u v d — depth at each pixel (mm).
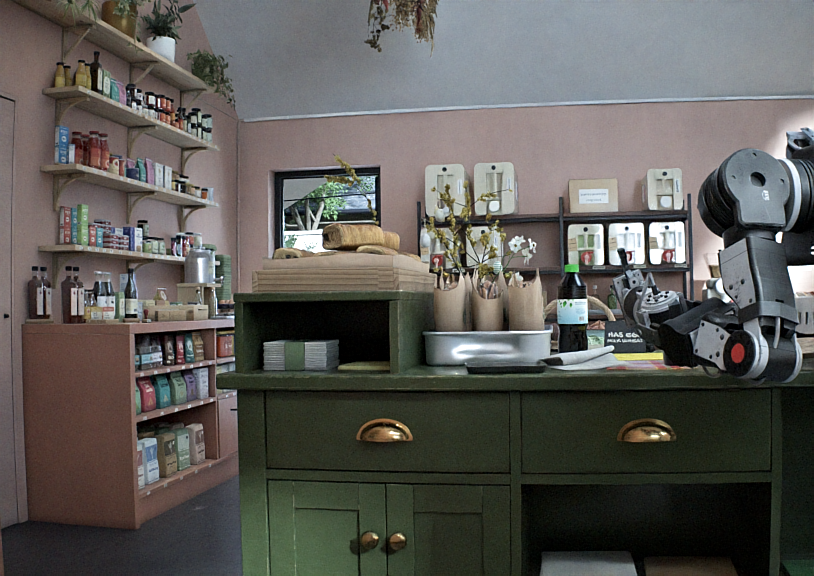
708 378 1438
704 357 1069
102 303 4230
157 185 5019
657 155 6304
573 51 6050
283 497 1574
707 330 1072
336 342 1739
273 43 6208
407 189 6597
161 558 3375
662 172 5861
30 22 4014
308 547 1572
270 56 6307
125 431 3834
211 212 6271
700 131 6259
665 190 5852
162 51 5095
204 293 5233
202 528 3870
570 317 1793
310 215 18070
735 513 1754
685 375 1445
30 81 4030
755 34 5768
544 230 6420
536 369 1511
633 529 1797
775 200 1051
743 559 1656
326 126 6717
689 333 1099
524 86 6345
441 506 1527
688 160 6266
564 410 1498
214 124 6341
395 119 6631
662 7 5681
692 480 1457
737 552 1720
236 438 5092
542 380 1484
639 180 6320
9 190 3870
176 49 5689
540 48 6056
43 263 4145
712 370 1462
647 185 5926
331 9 5934
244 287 6780
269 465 1581
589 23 5847
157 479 4195
